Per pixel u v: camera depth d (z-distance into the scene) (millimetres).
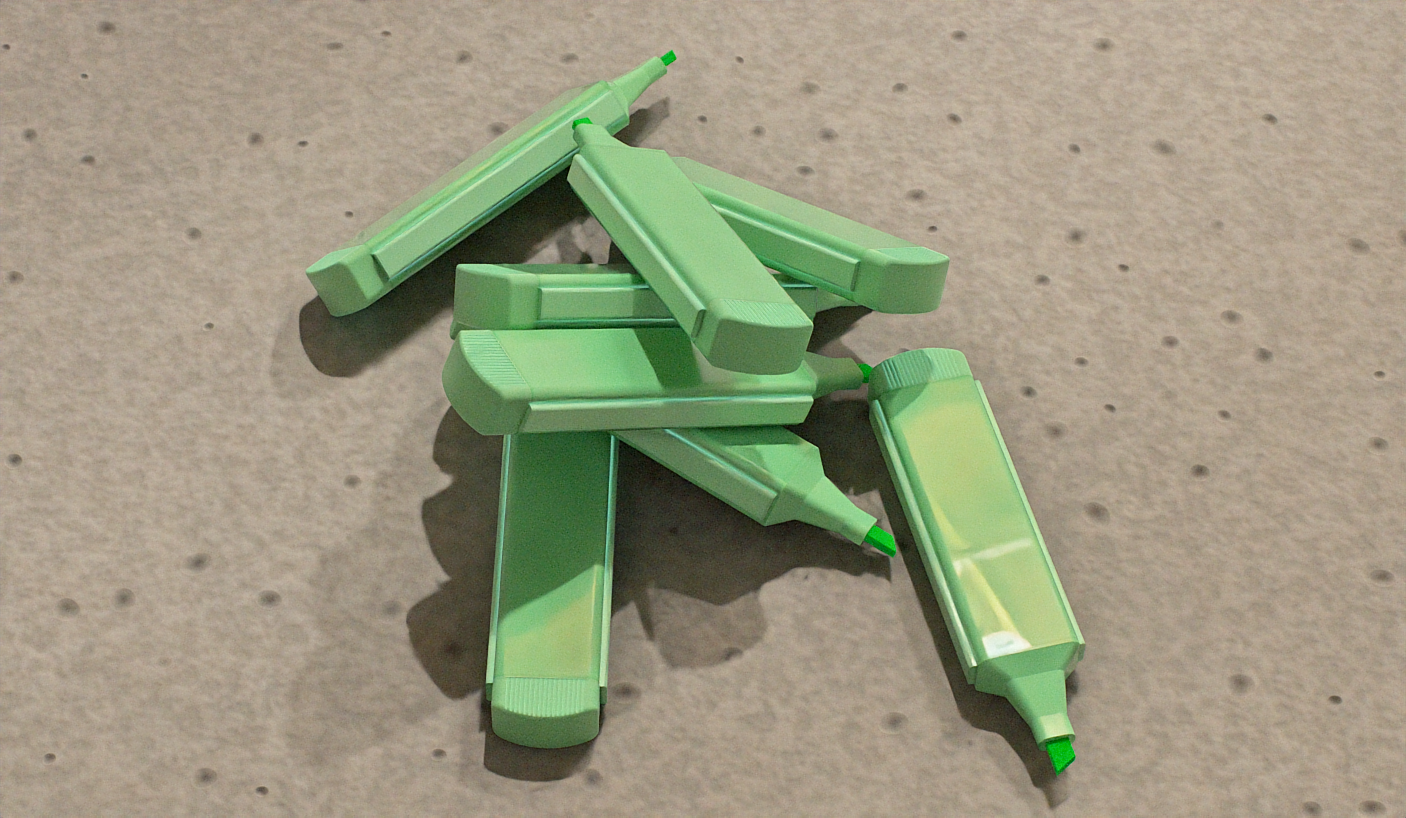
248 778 749
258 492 796
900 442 785
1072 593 775
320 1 891
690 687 761
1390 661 762
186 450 804
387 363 818
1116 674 761
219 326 826
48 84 875
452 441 804
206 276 836
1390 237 836
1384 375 811
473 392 743
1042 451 799
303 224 845
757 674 763
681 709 758
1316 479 793
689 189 795
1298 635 767
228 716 759
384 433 806
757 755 750
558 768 749
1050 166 852
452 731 755
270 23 887
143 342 824
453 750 752
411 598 777
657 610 774
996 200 846
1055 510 789
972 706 757
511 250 839
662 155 809
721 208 806
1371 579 775
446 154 858
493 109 867
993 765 748
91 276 836
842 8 887
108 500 795
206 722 758
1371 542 782
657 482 796
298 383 815
